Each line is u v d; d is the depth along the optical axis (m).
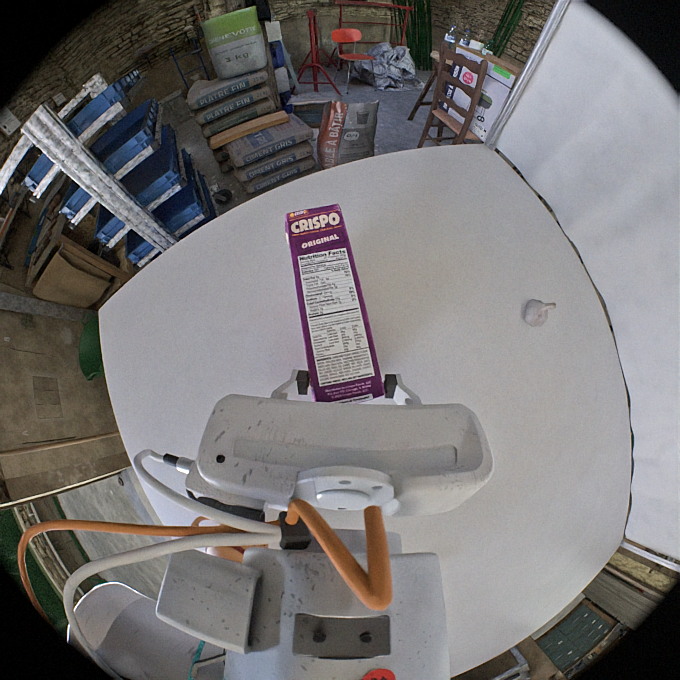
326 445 0.126
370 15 1.038
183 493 0.302
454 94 0.761
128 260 1.096
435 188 0.424
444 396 0.344
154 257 0.827
